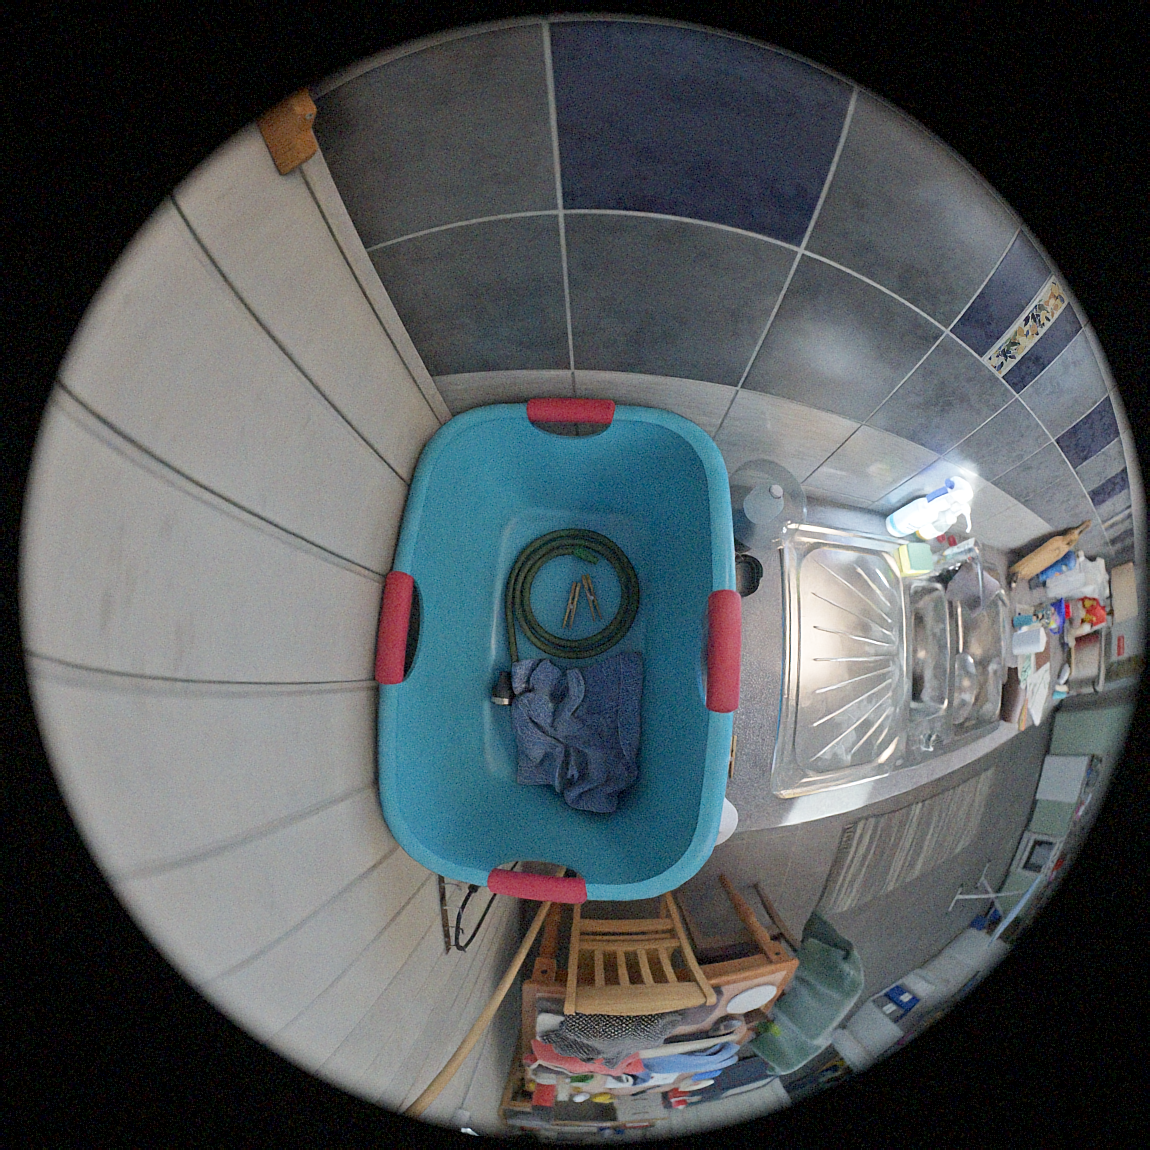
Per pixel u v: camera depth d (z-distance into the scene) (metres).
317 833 0.197
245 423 0.139
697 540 0.383
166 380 0.063
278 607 0.196
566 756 0.466
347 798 0.256
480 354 0.336
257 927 0.075
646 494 0.496
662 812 0.357
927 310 0.146
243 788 0.132
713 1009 0.400
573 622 0.528
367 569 0.326
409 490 0.372
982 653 0.546
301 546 0.223
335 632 0.268
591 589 0.526
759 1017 0.342
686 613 0.395
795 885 1.102
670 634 0.433
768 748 0.476
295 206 0.078
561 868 0.986
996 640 0.496
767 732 0.482
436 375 0.366
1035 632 0.373
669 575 0.456
